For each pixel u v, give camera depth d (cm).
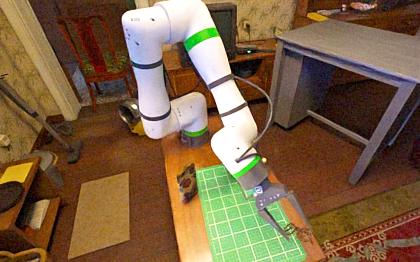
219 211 83.5
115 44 378.9
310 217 151.7
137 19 61.1
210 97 227.4
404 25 249.8
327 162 190.1
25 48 190.5
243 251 72.4
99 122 238.7
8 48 188.0
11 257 109.3
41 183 143.3
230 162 64.6
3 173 126.4
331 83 269.6
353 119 235.7
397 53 139.8
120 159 196.5
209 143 112.7
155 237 143.4
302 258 70.6
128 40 65.0
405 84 119.2
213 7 175.2
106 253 136.3
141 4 196.8
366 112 245.1
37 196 148.6
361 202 159.8
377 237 140.7
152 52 67.8
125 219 152.0
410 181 173.6
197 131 105.8
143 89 77.2
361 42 156.2
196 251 73.0
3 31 180.4
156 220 152.2
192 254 72.3
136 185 174.8
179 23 67.1
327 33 172.9
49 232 135.0
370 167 185.1
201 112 100.7
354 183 170.1
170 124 92.6
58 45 344.2
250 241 74.9
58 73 221.8
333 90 282.8
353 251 134.6
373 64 127.7
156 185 174.5
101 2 337.9
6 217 105.6
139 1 195.3
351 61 134.9
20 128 186.3
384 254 133.0
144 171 185.6
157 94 79.5
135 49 66.0
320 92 220.5
